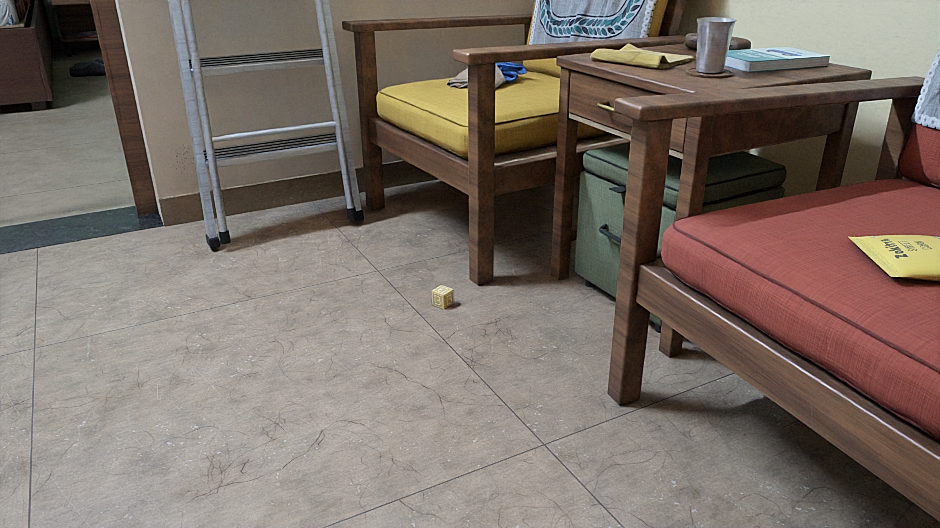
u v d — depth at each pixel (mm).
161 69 2021
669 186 1457
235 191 2244
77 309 1715
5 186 2527
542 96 1947
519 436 1283
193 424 1318
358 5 2216
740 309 1035
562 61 1613
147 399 1388
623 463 1218
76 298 1765
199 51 2050
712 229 1109
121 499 1146
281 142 2082
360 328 1629
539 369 1476
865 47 1627
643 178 1167
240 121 2179
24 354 1536
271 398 1389
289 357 1521
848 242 1048
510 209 2304
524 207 2320
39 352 1542
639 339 1311
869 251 992
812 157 1807
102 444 1268
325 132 2320
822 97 1239
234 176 2233
